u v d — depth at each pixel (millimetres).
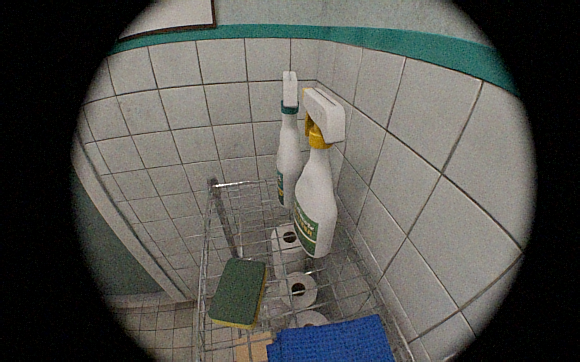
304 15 442
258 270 313
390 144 287
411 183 257
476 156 169
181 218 705
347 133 411
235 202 725
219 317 255
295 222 385
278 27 440
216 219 752
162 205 650
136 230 682
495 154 151
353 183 413
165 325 938
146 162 548
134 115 465
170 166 577
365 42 301
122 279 927
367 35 292
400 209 284
